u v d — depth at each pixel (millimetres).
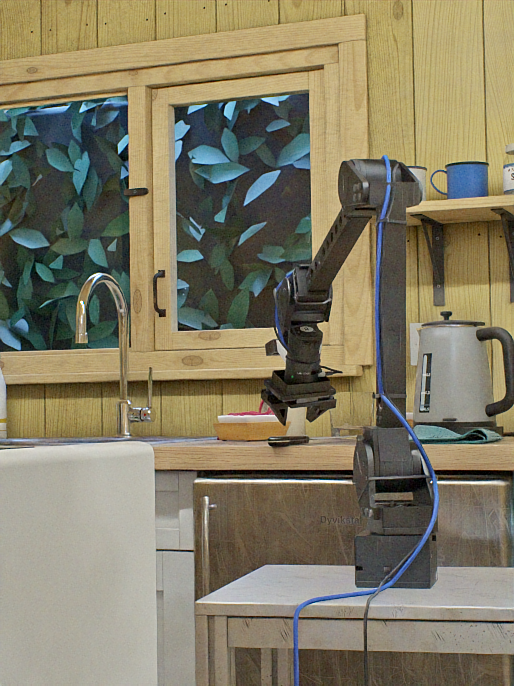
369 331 2863
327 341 2944
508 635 1554
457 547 2180
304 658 2271
